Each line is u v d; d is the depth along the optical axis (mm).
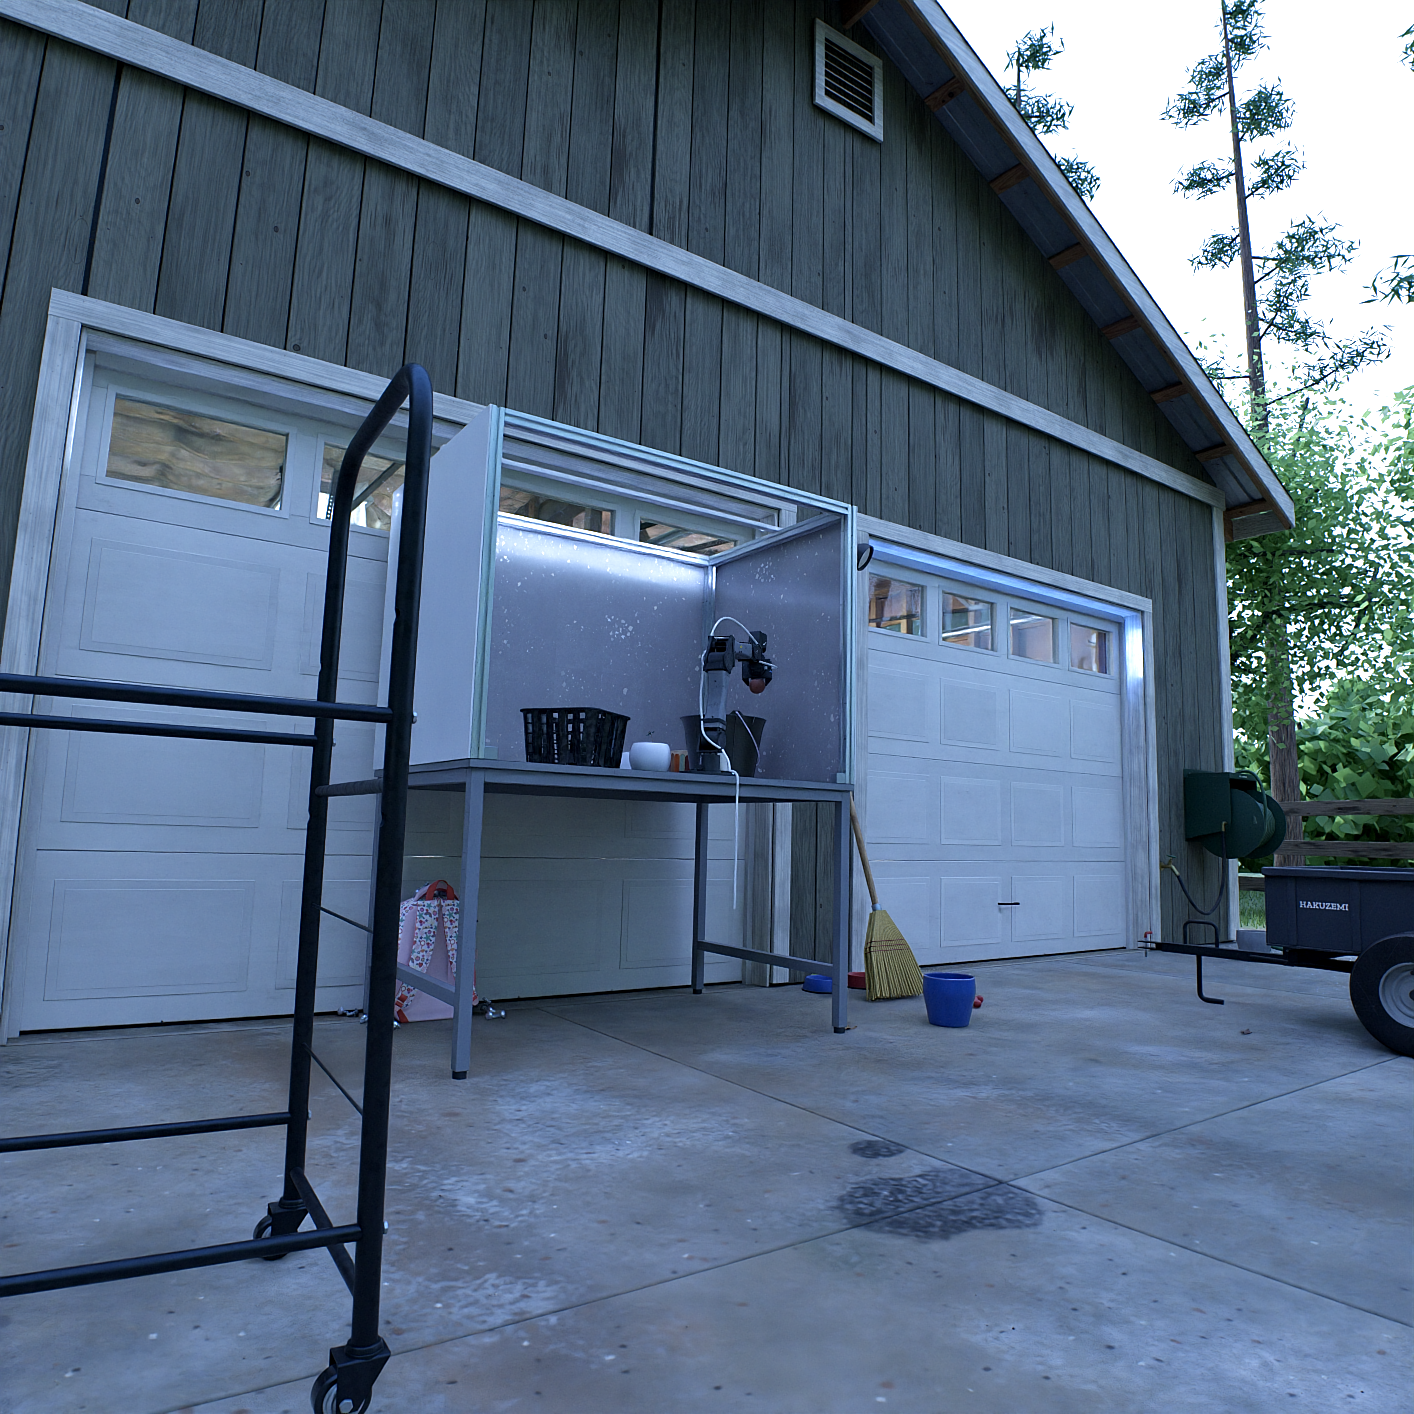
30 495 2779
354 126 3424
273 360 3216
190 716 3120
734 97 4563
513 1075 2585
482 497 2707
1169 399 6496
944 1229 1631
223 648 3196
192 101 3146
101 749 2963
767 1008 3700
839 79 5008
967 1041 3179
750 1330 1278
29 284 2834
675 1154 1990
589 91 4081
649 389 4123
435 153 3600
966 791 5268
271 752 3257
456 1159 1913
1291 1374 1173
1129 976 4787
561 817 3855
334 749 3375
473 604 2682
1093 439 5995
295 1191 1452
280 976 3205
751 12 4683
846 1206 1729
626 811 4031
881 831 4867
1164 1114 2349
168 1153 1866
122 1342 1175
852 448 4806
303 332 3302
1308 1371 1179
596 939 3897
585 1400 1103
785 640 3779
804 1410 1096
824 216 4842
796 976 4300
